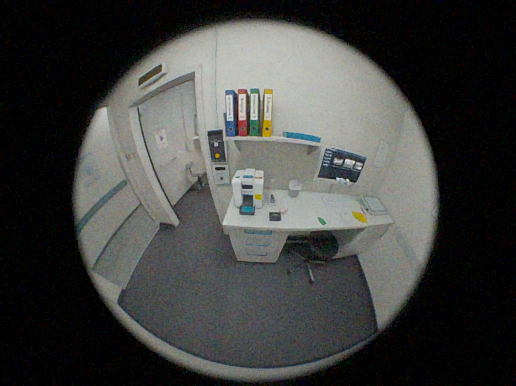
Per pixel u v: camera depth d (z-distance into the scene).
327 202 0.943
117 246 1.116
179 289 0.944
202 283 1.067
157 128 1.342
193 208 2.173
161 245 1.401
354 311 0.632
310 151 0.791
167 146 1.721
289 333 0.624
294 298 0.951
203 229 1.756
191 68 0.410
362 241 0.928
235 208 0.888
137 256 1.128
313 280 1.101
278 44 0.299
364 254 1.073
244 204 0.868
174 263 1.212
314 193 1.084
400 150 0.535
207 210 2.139
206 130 0.743
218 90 0.575
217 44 0.291
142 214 1.915
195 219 1.928
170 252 1.337
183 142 2.209
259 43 0.304
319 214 0.834
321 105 0.591
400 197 0.615
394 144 0.577
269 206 0.913
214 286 1.059
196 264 1.260
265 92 0.443
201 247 1.482
